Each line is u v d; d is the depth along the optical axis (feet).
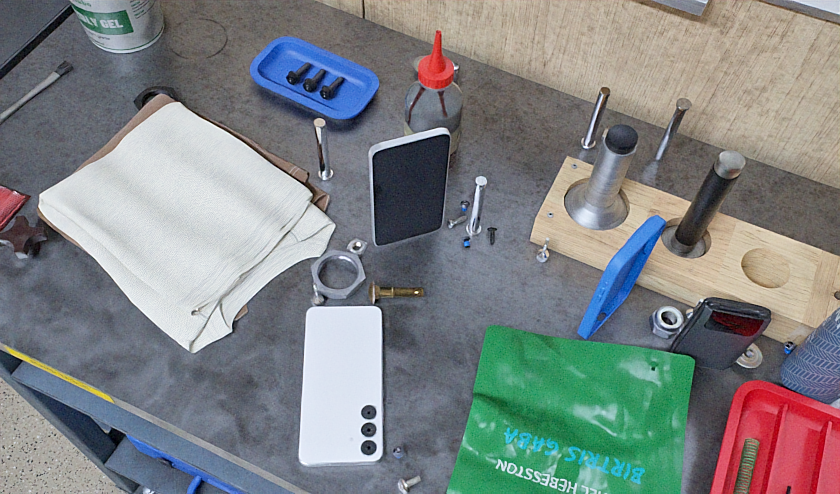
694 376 2.587
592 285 2.750
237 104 3.117
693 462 2.440
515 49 3.212
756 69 2.807
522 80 3.241
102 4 2.998
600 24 2.939
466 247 2.796
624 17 2.871
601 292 2.345
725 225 2.721
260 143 3.021
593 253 2.726
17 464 5.307
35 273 2.696
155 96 3.121
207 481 4.471
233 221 2.750
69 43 3.245
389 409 2.489
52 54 3.210
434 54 2.554
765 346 2.653
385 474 2.383
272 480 2.443
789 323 2.565
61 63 3.156
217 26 3.332
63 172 2.915
